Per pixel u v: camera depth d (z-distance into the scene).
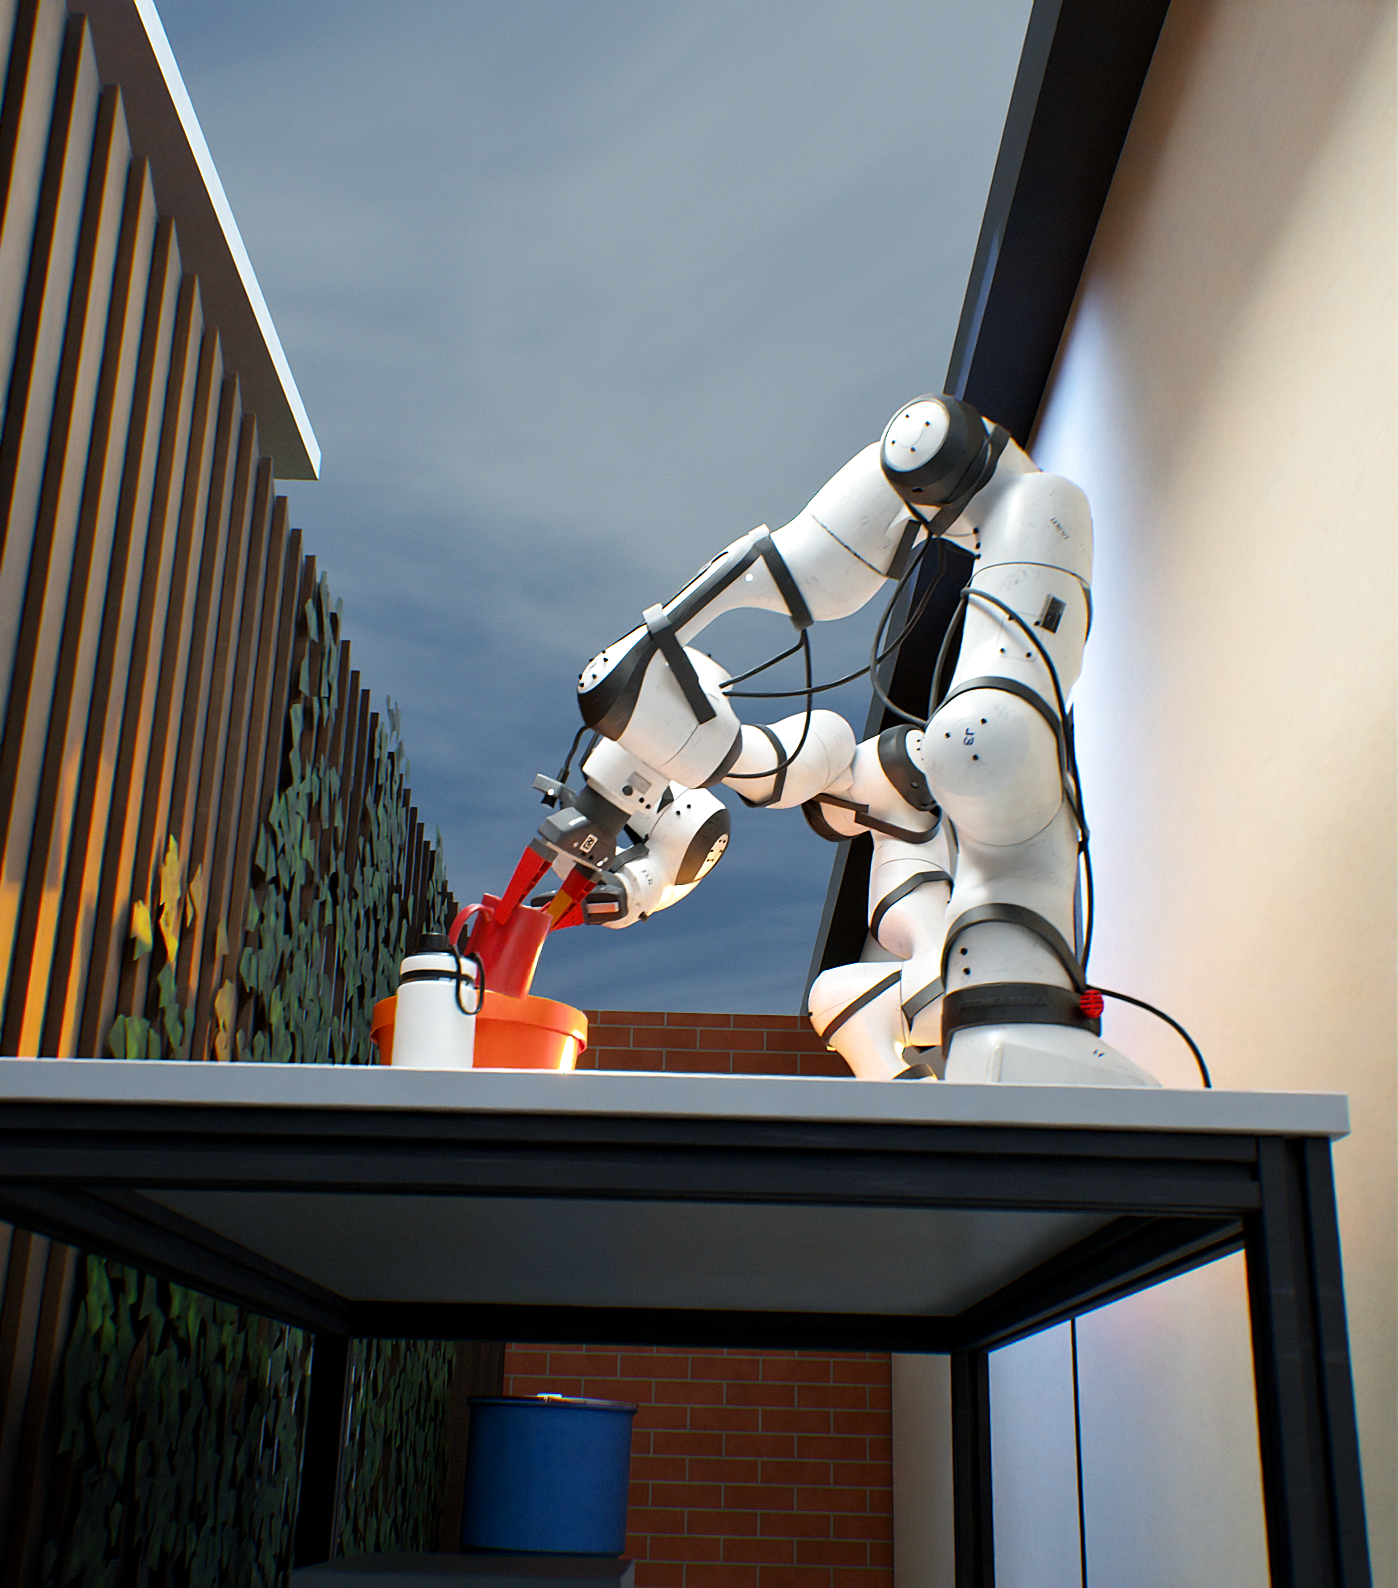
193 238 7.606
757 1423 5.857
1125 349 2.864
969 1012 1.566
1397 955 1.677
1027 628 1.619
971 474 1.718
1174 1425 2.419
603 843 2.052
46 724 1.710
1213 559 2.325
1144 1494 2.572
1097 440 3.055
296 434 9.017
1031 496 1.703
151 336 1.970
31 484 1.646
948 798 1.589
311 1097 1.204
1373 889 1.740
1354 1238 1.771
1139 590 2.725
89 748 1.818
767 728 2.444
